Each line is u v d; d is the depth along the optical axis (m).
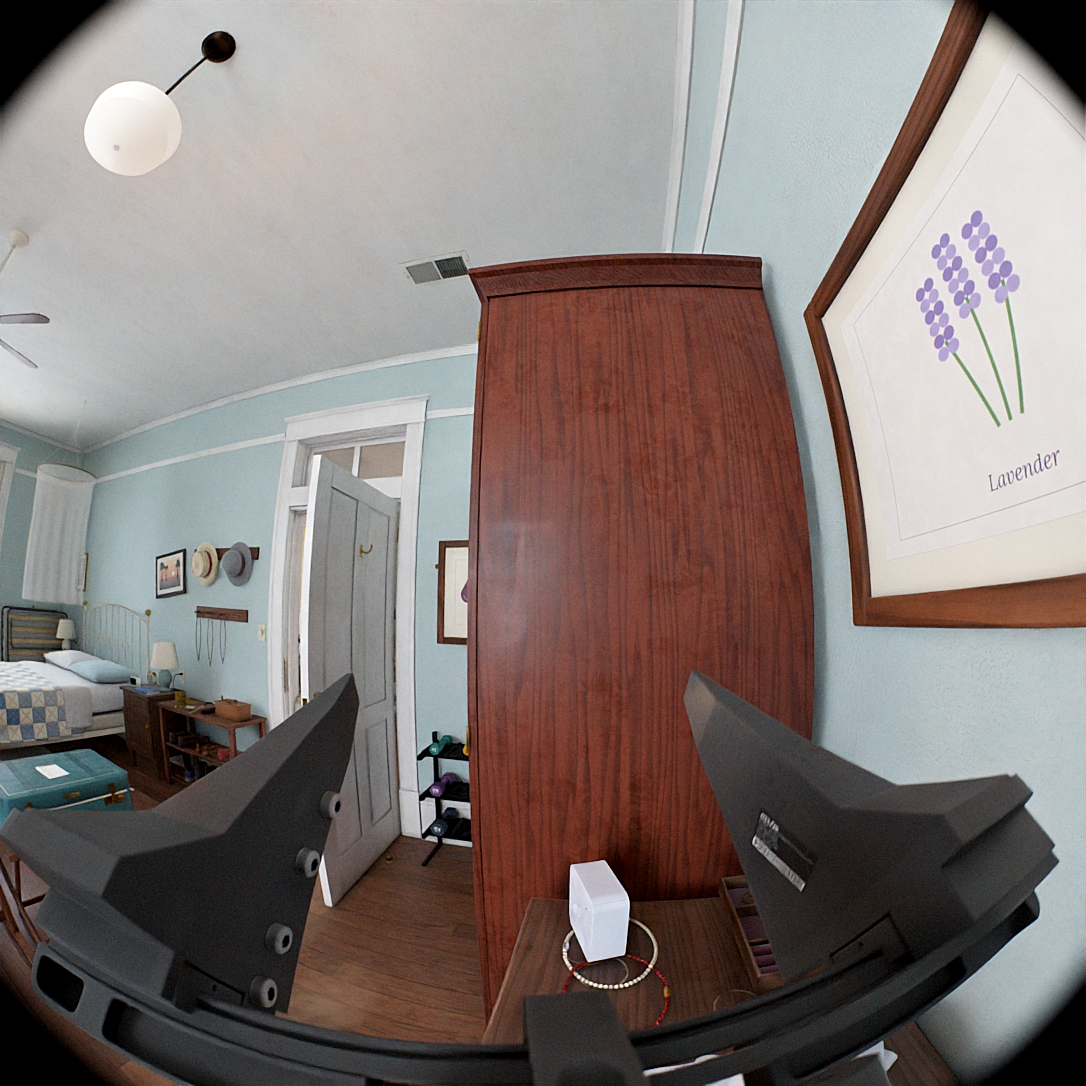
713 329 0.754
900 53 0.168
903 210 0.295
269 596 2.569
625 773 0.661
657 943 0.432
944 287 0.276
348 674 0.100
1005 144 0.121
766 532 0.686
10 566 2.402
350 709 0.097
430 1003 0.928
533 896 0.643
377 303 2.114
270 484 2.725
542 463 0.761
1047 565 0.200
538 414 0.776
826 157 0.412
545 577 0.730
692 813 0.632
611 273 0.787
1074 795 0.133
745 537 0.691
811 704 0.630
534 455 0.765
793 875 0.063
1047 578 0.195
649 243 1.716
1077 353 0.141
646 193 1.420
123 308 1.603
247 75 0.678
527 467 0.764
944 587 0.342
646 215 1.544
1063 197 0.095
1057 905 0.101
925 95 0.166
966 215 0.208
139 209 1.038
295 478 2.705
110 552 2.997
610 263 0.774
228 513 2.758
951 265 0.255
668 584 0.699
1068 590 0.170
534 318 0.811
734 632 0.671
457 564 2.415
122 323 1.721
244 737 2.479
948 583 0.335
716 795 0.093
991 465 0.264
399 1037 0.746
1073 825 0.123
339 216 1.460
